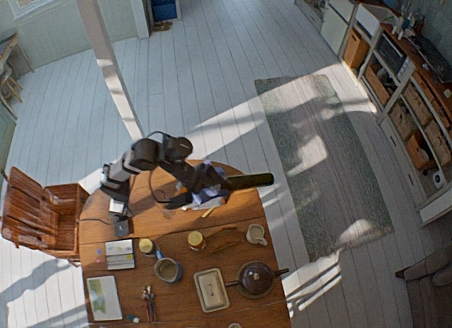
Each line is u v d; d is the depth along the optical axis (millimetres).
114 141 2298
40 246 1207
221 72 2706
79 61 2901
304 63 2813
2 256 1702
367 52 2448
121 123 2393
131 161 701
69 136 2332
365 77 2460
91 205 1230
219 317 998
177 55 2854
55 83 2726
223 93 2560
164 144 687
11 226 1011
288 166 2177
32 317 1477
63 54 2927
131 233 1170
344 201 2028
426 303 1227
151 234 1171
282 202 2038
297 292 1706
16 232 1041
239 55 2848
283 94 2557
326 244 1866
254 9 3403
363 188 2082
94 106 2507
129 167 720
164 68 2748
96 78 2715
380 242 1856
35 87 2725
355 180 2117
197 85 2613
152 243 1051
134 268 1092
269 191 2082
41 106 2550
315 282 1736
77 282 1689
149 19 3227
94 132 2349
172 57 2838
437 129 1587
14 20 2092
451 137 1429
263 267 991
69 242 1421
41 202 1315
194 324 981
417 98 1799
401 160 2124
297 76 2681
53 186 1368
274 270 1034
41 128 2392
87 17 1065
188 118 2413
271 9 3422
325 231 1913
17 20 2139
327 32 2897
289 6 3504
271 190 2086
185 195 697
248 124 2383
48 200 1396
